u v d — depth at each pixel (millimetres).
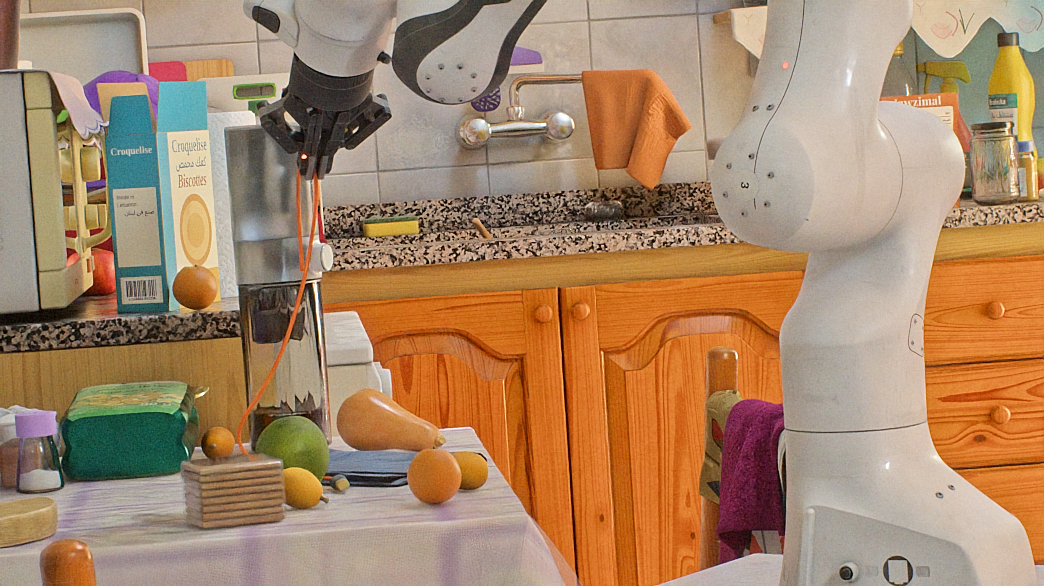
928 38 5037
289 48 5122
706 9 5182
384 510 2534
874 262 2170
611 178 5185
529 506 4614
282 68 5123
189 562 2414
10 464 2874
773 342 4632
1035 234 4670
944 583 2093
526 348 4588
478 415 4589
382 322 4566
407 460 2819
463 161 5160
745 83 5196
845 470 2131
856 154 2089
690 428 4619
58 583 1883
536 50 5160
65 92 3190
